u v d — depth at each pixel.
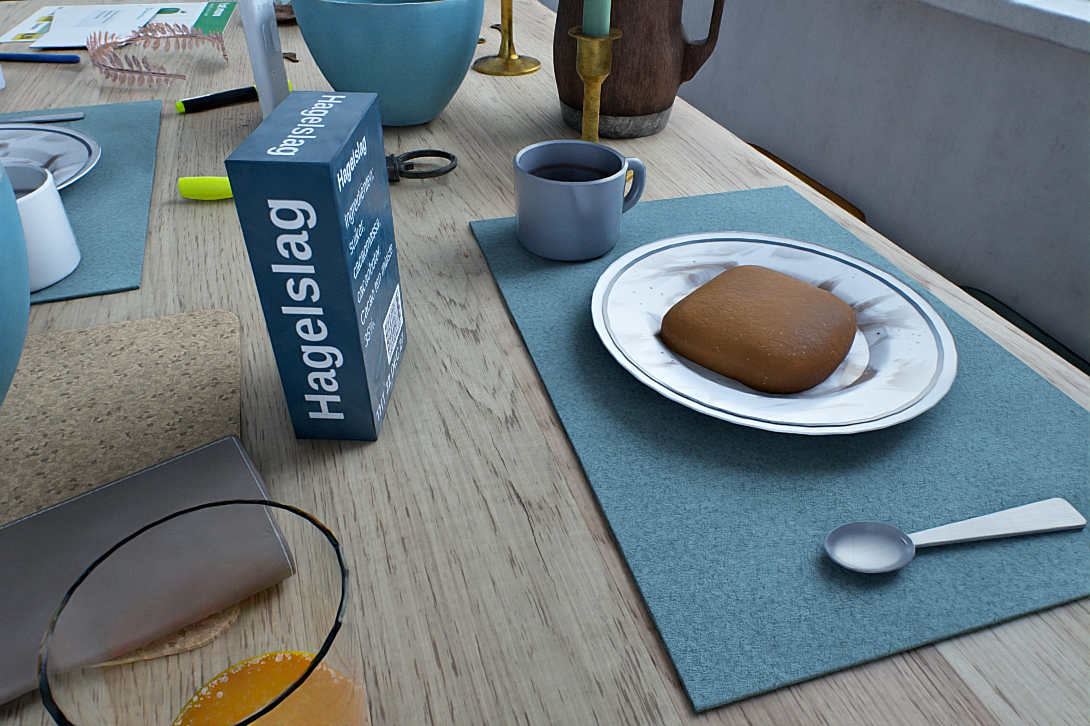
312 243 0.305
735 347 0.404
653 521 0.331
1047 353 0.446
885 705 0.268
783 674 0.274
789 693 0.271
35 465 0.353
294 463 0.360
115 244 0.526
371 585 0.305
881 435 0.380
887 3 1.147
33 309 0.463
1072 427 0.388
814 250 0.502
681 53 0.687
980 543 0.325
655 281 0.475
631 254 0.492
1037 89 0.941
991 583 0.308
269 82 0.709
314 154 0.290
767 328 0.410
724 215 0.581
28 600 0.274
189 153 0.669
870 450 0.371
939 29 1.065
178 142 0.690
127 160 0.646
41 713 0.260
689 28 1.715
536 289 0.488
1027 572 0.313
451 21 0.653
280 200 0.293
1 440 0.366
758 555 0.317
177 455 0.339
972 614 0.296
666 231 0.558
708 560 0.315
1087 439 0.380
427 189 0.617
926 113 1.114
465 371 0.421
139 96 0.793
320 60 0.680
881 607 0.298
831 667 0.277
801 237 0.554
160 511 0.311
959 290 0.503
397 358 0.415
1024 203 0.987
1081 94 0.890
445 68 0.684
